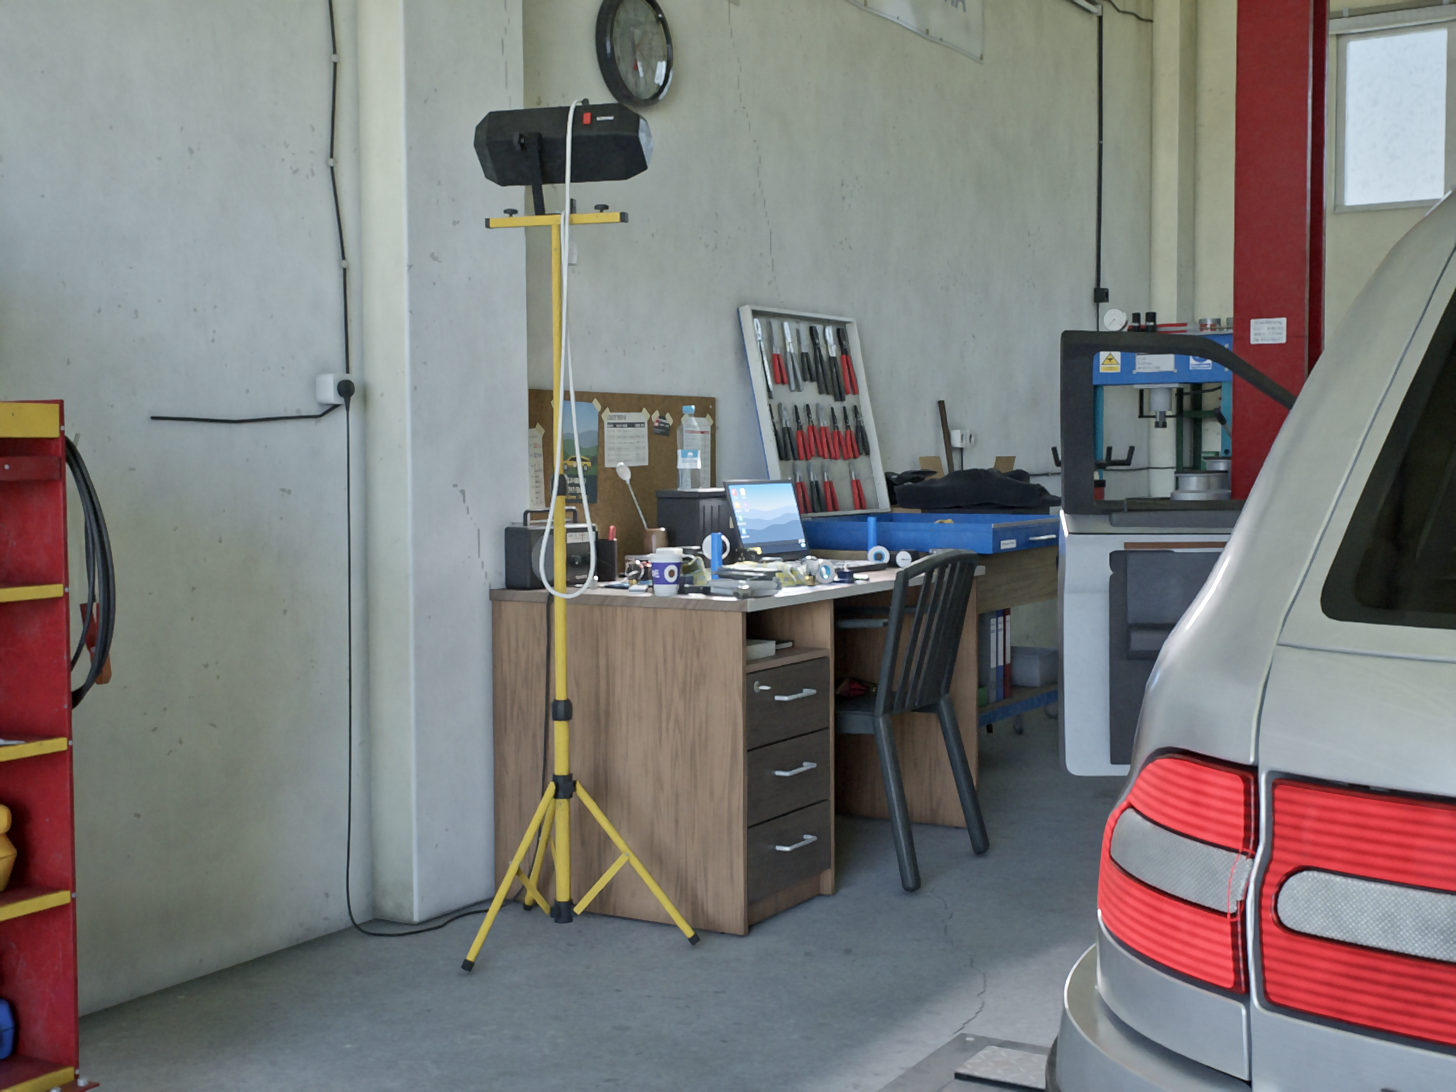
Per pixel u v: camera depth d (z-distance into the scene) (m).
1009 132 7.349
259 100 3.815
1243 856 1.383
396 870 4.125
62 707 2.718
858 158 6.199
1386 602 1.357
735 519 4.797
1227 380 7.653
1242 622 1.460
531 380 4.642
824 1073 3.118
